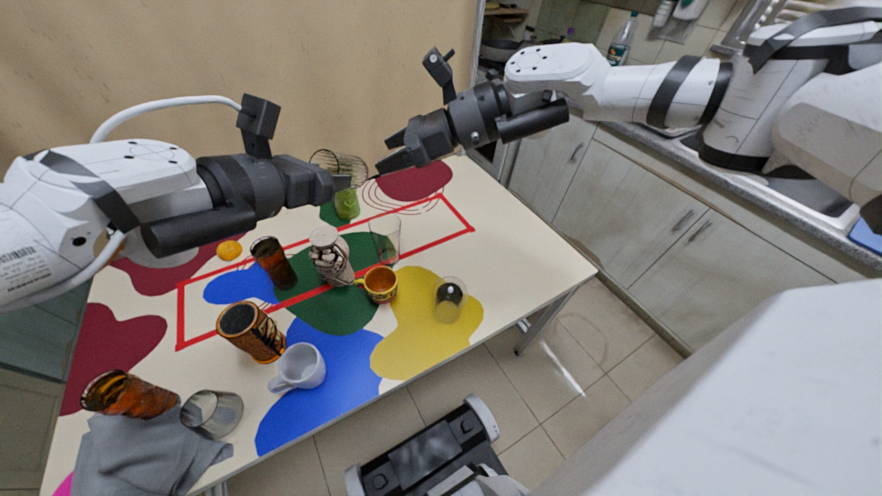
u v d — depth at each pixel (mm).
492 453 995
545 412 1235
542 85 350
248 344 561
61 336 1199
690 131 1174
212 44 637
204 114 727
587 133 1377
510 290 800
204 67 660
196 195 267
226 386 613
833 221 801
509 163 1934
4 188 173
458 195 1071
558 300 979
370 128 998
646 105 317
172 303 746
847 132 179
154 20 568
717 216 1025
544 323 1101
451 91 398
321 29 717
